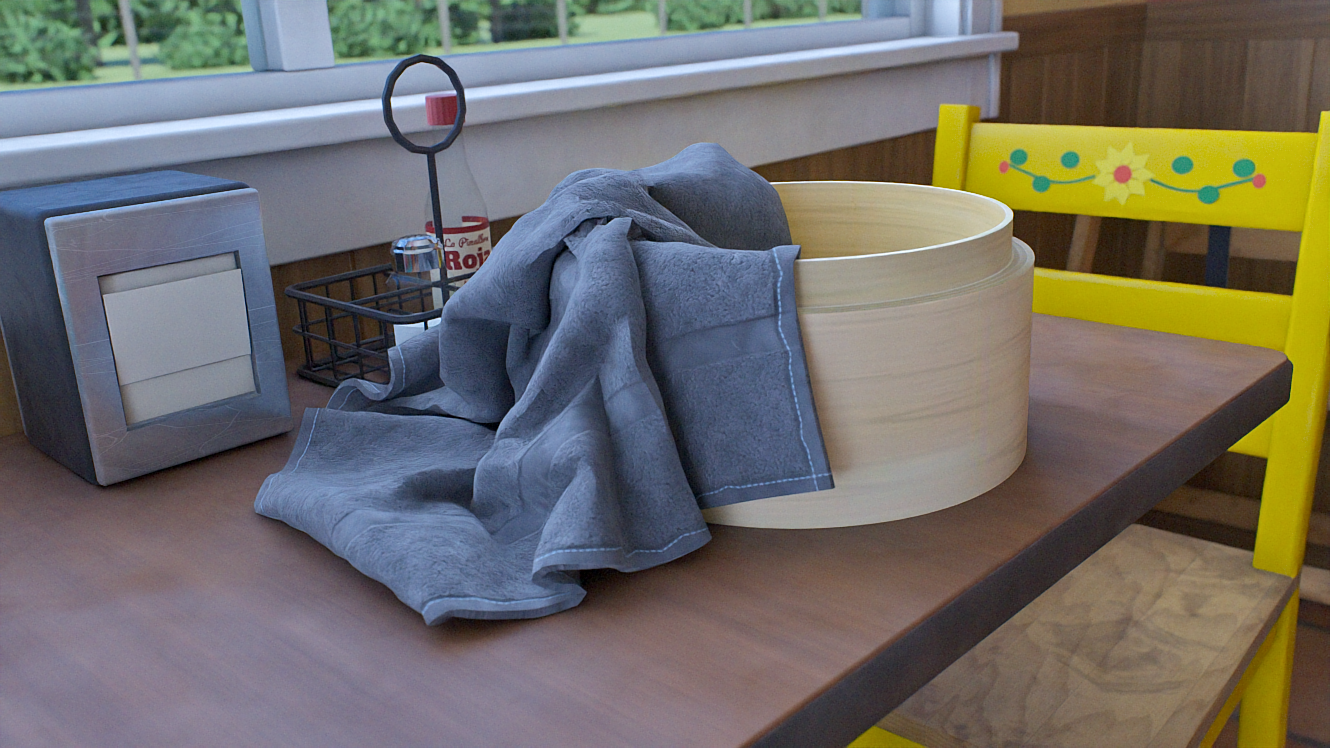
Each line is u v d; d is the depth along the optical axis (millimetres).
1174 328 1154
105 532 595
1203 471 2032
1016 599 529
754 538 552
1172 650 992
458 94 809
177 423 664
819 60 1271
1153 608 1058
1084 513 570
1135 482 606
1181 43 1886
